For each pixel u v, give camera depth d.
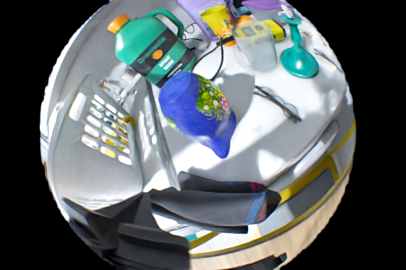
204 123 0.187
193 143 0.286
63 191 0.134
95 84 0.343
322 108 0.156
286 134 0.188
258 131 0.219
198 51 0.417
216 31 0.299
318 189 0.531
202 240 0.399
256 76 0.257
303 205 0.559
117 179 0.254
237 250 0.135
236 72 0.291
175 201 0.120
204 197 0.140
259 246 0.118
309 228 0.085
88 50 0.497
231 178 0.216
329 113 0.144
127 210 0.076
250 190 0.191
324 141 0.192
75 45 0.296
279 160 0.182
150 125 0.401
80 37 0.279
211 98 0.178
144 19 0.231
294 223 0.119
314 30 0.166
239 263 0.116
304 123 0.174
